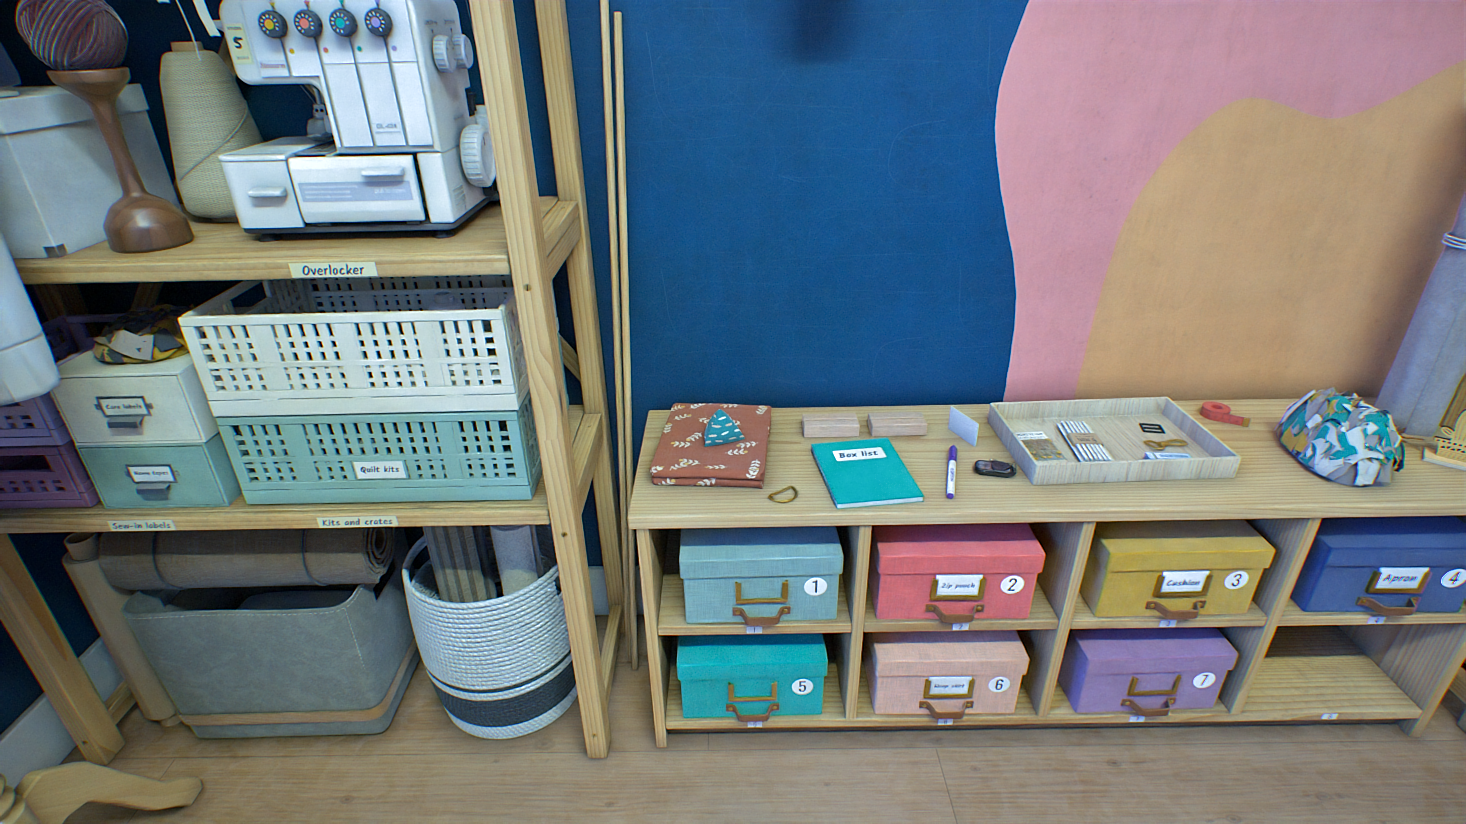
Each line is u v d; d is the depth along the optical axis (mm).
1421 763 1242
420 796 1227
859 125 1152
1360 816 1164
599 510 1401
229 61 1082
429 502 1073
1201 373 1344
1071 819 1169
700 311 1291
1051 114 1145
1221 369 1340
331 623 1193
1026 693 1307
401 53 848
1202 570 1129
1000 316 1295
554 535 1066
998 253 1244
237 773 1272
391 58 850
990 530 1165
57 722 1289
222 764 1288
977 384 1354
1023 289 1272
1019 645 1236
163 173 1089
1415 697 1271
